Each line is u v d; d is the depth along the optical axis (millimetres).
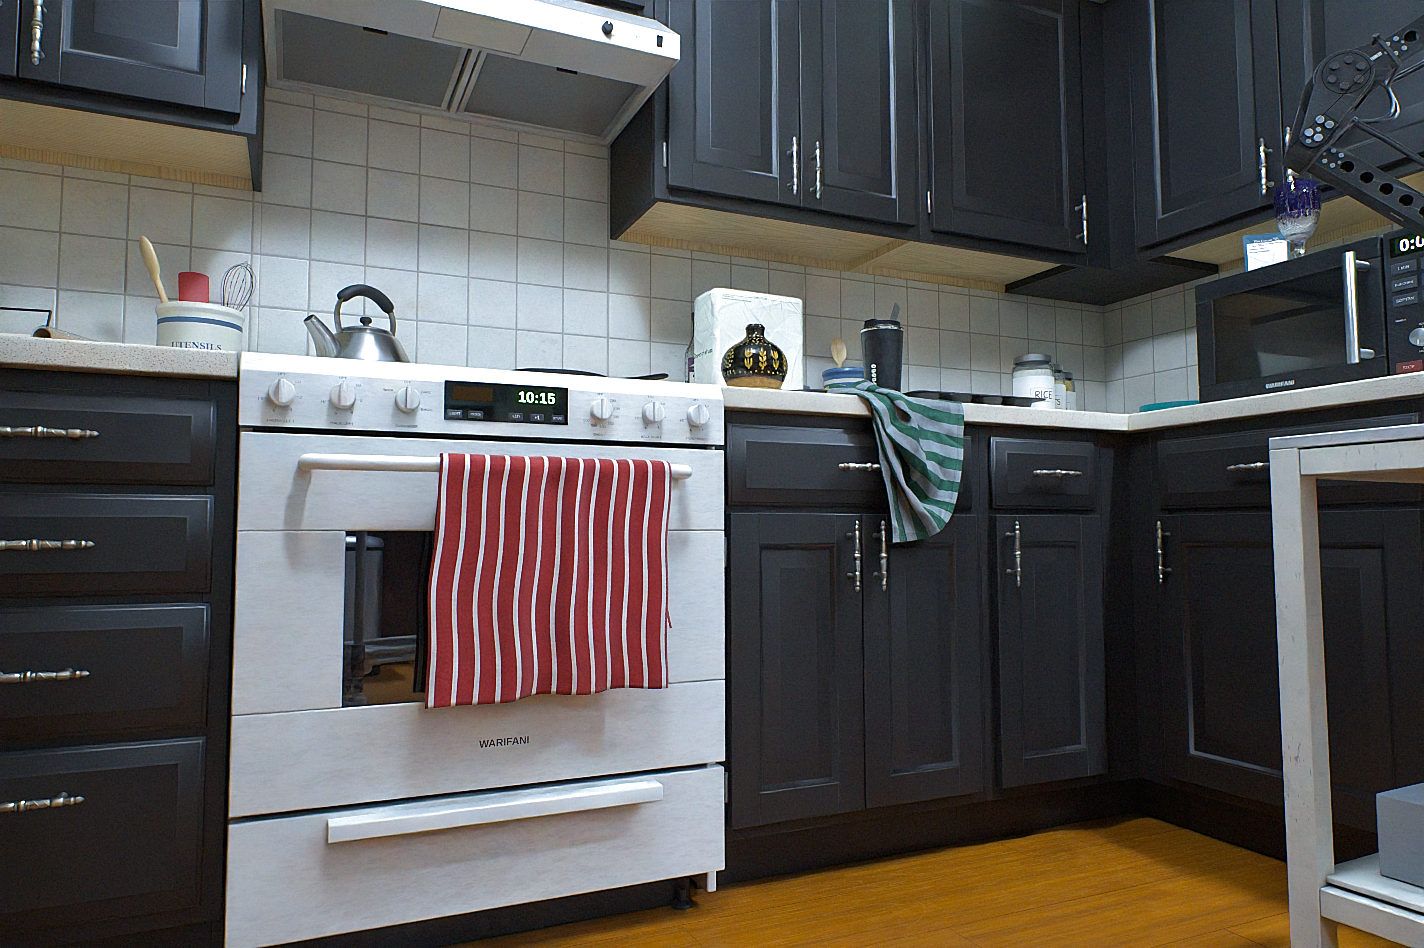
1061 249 2426
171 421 1300
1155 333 2743
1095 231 2508
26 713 1211
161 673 1276
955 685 1836
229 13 1634
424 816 1335
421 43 1806
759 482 1680
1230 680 1835
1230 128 2186
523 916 1506
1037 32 2440
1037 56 2435
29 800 1184
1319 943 1138
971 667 1852
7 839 1194
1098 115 2540
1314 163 1206
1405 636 1547
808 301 2473
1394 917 1067
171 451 1298
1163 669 1974
